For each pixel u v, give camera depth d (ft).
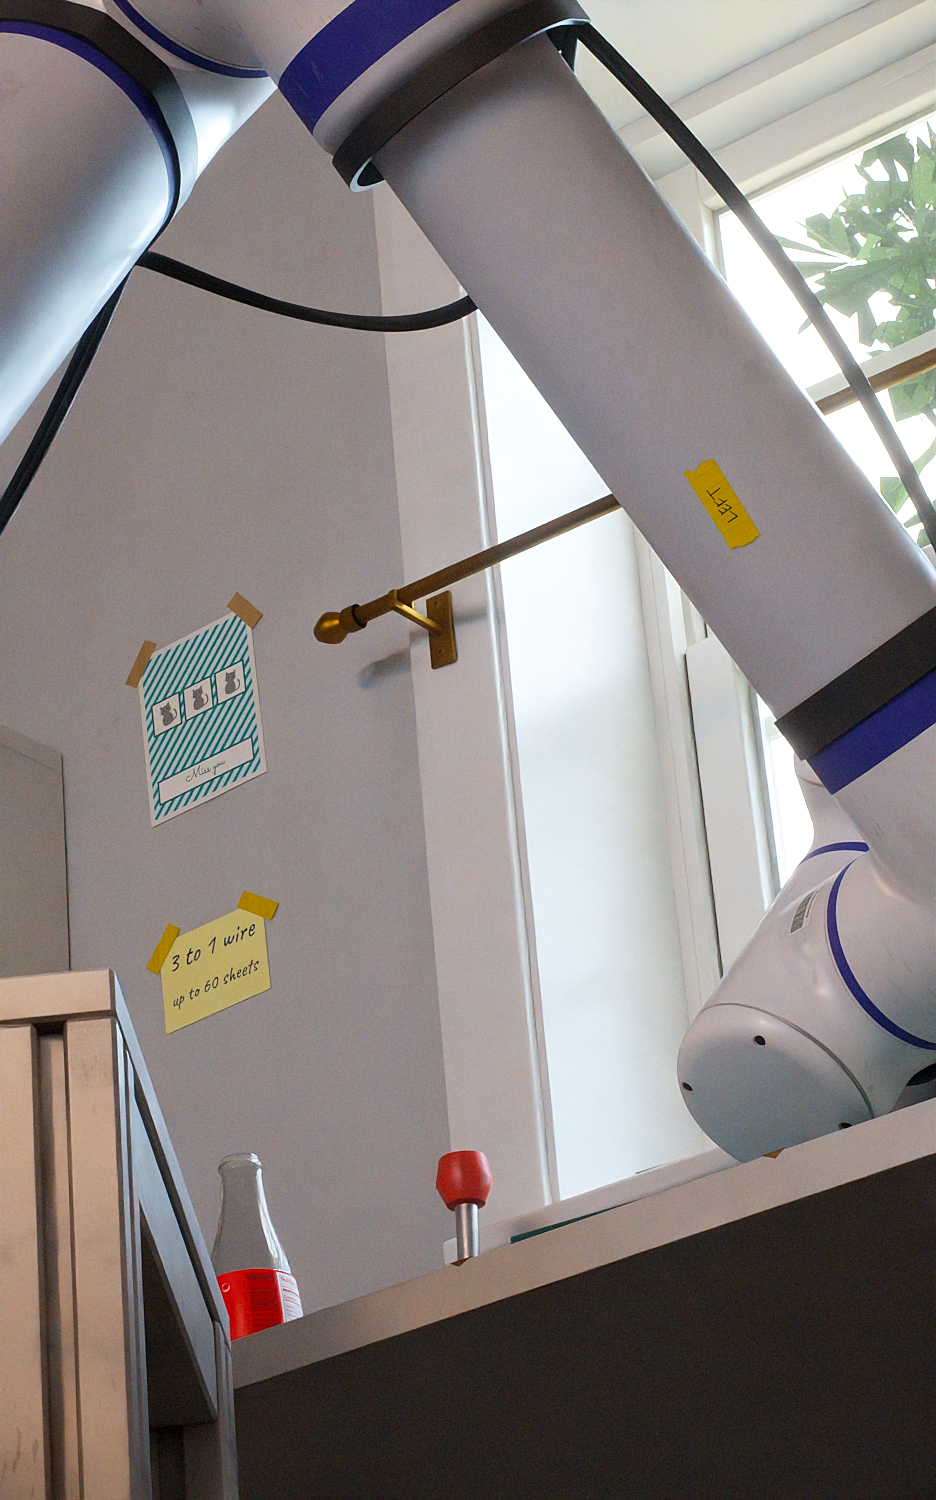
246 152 10.504
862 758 6.078
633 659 9.856
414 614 9.362
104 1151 4.000
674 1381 6.543
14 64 6.173
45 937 9.845
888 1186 5.880
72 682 10.225
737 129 10.499
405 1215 9.008
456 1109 8.949
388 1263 8.991
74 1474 3.875
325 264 10.187
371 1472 6.818
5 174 6.019
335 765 9.591
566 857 9.280
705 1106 6.403
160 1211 4.368
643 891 9.511
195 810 9.816
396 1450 6.729
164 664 10.043
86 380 10.577
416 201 6.176
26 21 6.249
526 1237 6.355
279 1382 6.395
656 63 10.350
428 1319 6.226
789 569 6.057
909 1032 6.269
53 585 10.388
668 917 9.564
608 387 6.091
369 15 6.050
